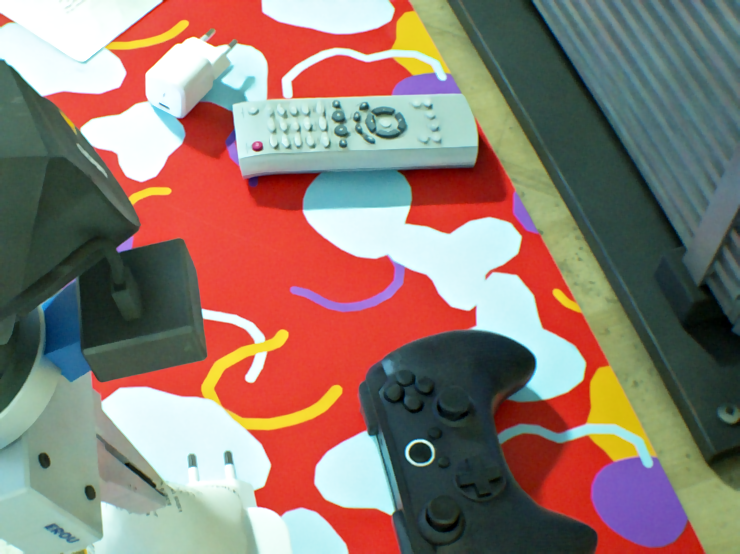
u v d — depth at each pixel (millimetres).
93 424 564
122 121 879
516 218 837
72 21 931
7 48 917
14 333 501
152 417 754
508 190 850
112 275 482
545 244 830
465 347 732
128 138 871
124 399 761
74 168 442
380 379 727
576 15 837
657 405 765
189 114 883
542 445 746
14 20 931
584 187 837
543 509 686
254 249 821
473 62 919
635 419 755
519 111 880
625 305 797
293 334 787
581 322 793
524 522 673
